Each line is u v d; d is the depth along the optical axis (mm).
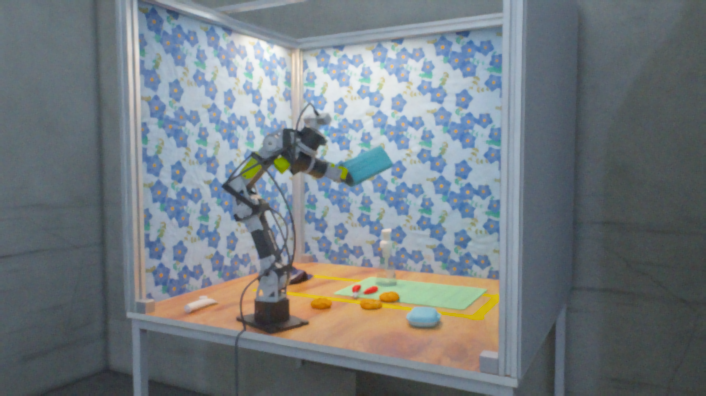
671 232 1839
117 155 3111
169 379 3015
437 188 2175
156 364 3057
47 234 2913
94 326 3174
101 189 3187
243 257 2157
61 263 2986
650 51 1838
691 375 1837
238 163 2115
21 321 2808
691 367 1835
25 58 2789
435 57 2148
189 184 1889
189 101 1879
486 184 2085
